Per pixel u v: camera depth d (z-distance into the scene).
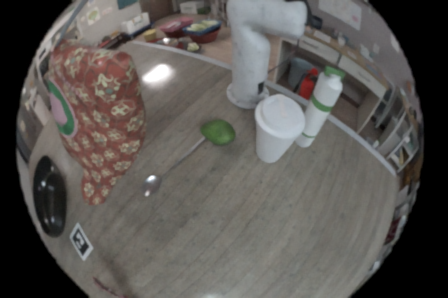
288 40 1.177
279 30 0.268
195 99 0.514
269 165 0.393
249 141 0.429
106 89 0.133
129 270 0.256
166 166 0.403
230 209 0.345
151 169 0.400
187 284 0.251
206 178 0.384
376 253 0.183
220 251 0.296
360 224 0.275
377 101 0.928
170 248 0.299
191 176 0.388
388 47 0.587
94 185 0.331
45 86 1.470
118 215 0.335
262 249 0.292
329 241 0.275
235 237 0.312
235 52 0.369
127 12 2.489
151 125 0.471
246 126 0.453
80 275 0.182
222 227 0.325
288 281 0.238
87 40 2.092
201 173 0.391
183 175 0.390
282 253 0.282
